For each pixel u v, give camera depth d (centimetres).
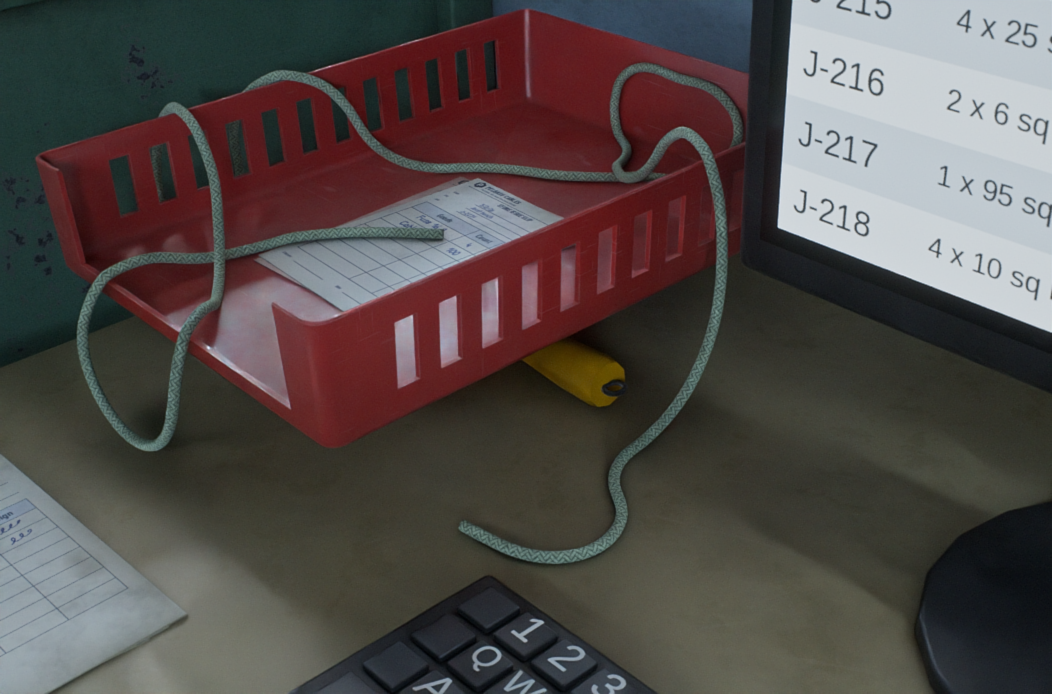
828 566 62.1
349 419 59.1
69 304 91.8
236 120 79.5
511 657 55.5
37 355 80.5
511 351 64.6
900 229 57.2
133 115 90.0
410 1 101.7
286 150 82.4
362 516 66.4
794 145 59.8
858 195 58.2
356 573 62.8
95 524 66.5
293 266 73.6
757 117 61.0
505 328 63.6
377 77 85.3
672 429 71.9
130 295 70.0
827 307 82.4
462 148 87.2
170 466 70.4
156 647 59.0
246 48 93.9
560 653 55.1
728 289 84.7
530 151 86.5
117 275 73.7
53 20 84.2
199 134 74.4
